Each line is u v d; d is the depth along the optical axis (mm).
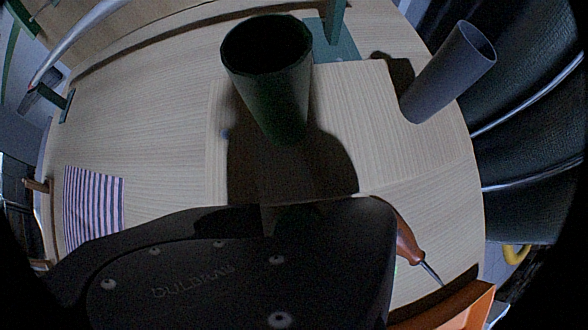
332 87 153
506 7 214
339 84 154
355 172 120
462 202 114
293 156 130
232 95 157
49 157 167
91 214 125
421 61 161
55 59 110
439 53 83
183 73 216
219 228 65
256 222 95
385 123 135
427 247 103
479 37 63
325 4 259
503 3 208
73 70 303
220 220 67
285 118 82
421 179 136
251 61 85
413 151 121
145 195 146
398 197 132
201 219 55
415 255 89
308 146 132
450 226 106
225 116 148
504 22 270
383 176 116
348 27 230
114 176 155
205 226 56
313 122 140
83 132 190
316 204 139
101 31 258
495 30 318
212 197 119
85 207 128
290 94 66
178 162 162
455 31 65
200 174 156
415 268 95
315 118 142
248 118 146
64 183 142
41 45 171
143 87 214
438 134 124
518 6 182
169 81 212
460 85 75
